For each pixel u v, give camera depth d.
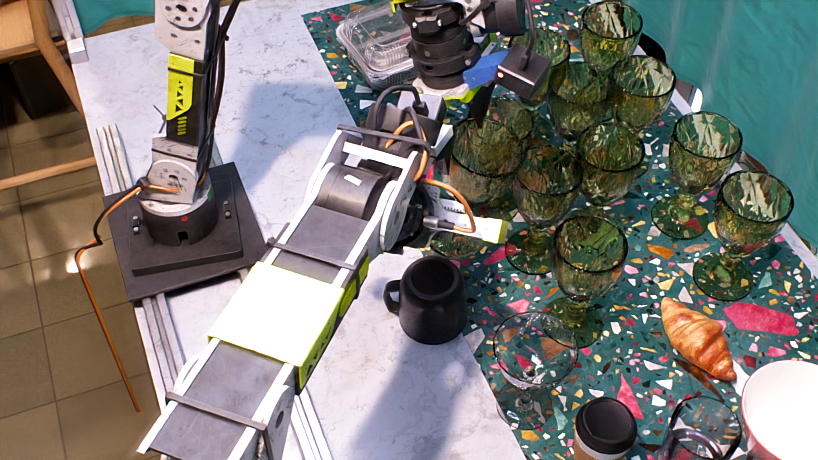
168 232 1.238
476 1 0.907
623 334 1.236
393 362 1.210
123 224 1.302
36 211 2.383
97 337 2.151
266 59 1.573
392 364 1.208
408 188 0.786
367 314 1.256
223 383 0.632
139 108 1.498
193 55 1.023
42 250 2.306
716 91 1.436
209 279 1.290
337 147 0.795
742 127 1.427
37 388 2.068
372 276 1.295
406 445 1.138
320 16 1.640
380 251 0.777
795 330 1.241
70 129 2.565
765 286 1.285
